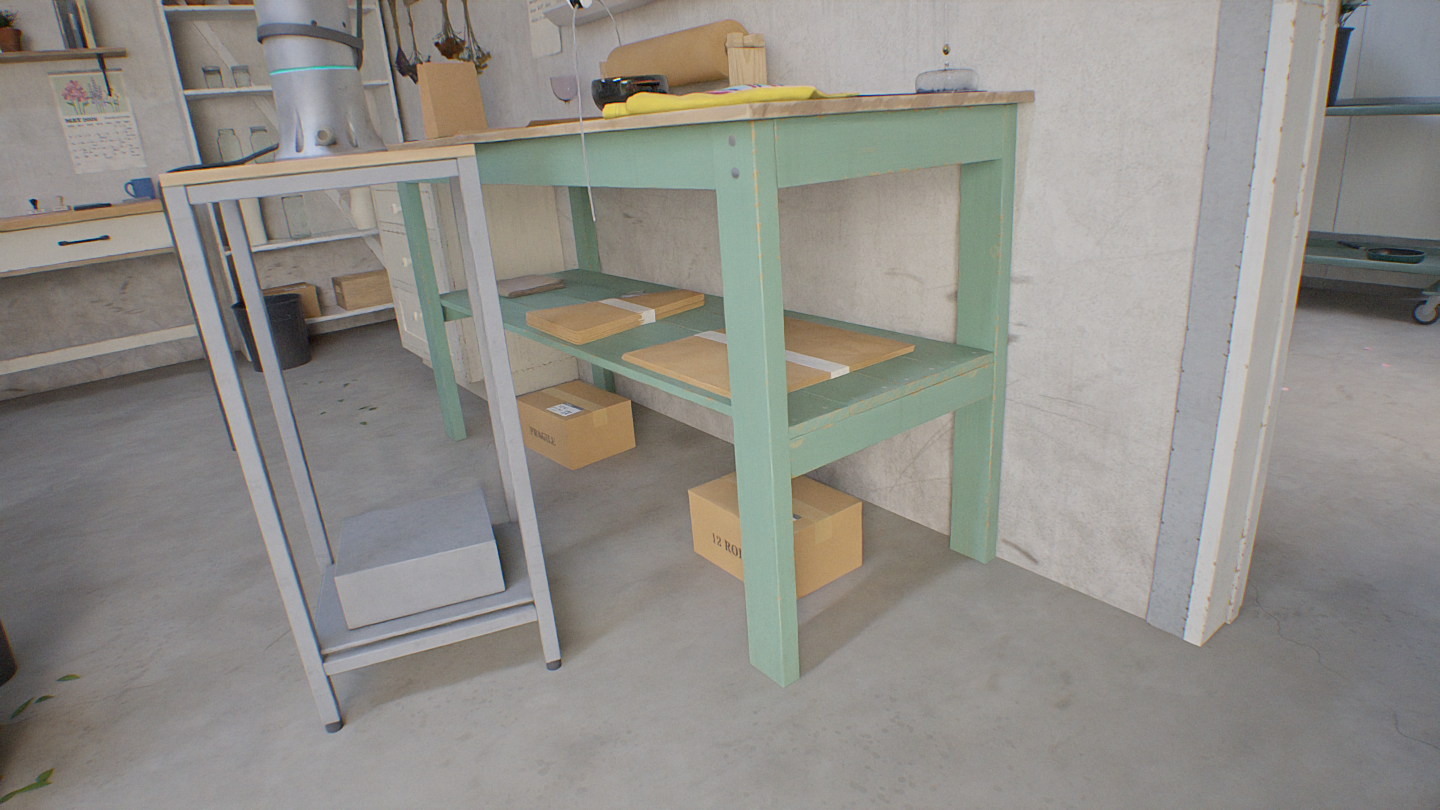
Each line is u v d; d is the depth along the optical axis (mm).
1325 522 1628
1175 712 1159
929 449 1685
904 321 1648
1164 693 1199
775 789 1087
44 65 3183
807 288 1860
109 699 1356
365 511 2028
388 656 1246
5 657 1415
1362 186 3307
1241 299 1109
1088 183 1257
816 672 1315
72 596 1705
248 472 1088
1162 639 1321
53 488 2325
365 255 4172
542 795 1104
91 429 2855
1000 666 1293
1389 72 3123
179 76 3240
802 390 1308
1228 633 1319
